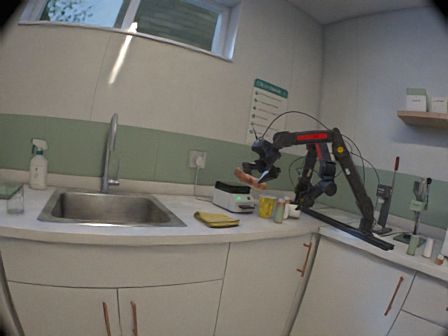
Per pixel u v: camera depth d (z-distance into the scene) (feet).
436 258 1.947
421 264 1.985
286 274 3.333
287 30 5.026
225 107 4.533
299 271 3.391
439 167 3.229
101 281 1.979
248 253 2.864
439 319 1.588
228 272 2.755
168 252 2.318
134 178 3.853
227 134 4.651
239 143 4.824
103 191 3.340
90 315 1.932
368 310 2.519
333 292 3.078
